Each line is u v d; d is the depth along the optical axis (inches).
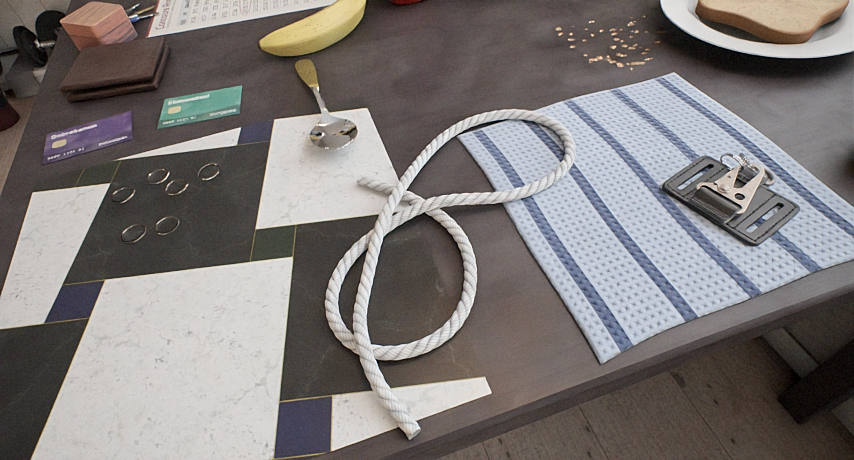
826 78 18.42
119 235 15.93
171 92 21.44
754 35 19.70
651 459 37.12
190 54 23.54
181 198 16.86
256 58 22.78
